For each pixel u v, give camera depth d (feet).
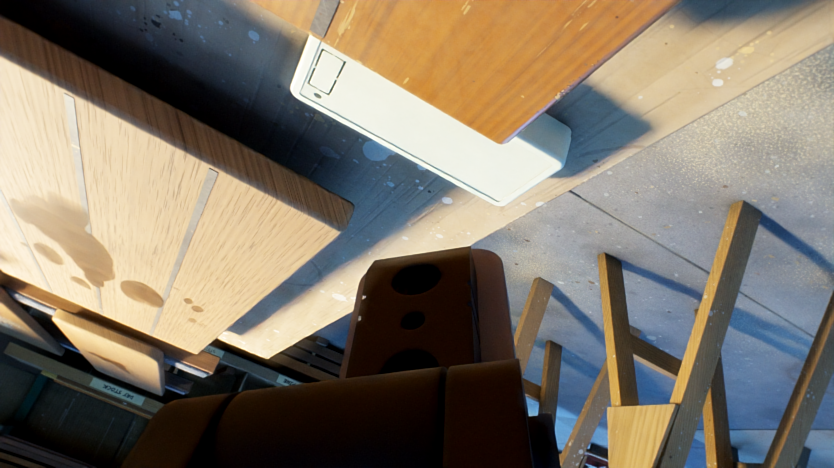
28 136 0.910
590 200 5.113
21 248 1.692
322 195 0.848
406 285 0.256
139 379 6.063
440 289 0.238
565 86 0.460
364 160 0.901
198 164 0.801
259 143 0.960
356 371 0.210
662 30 0.535
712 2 0.494
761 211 4.516
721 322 4.392
